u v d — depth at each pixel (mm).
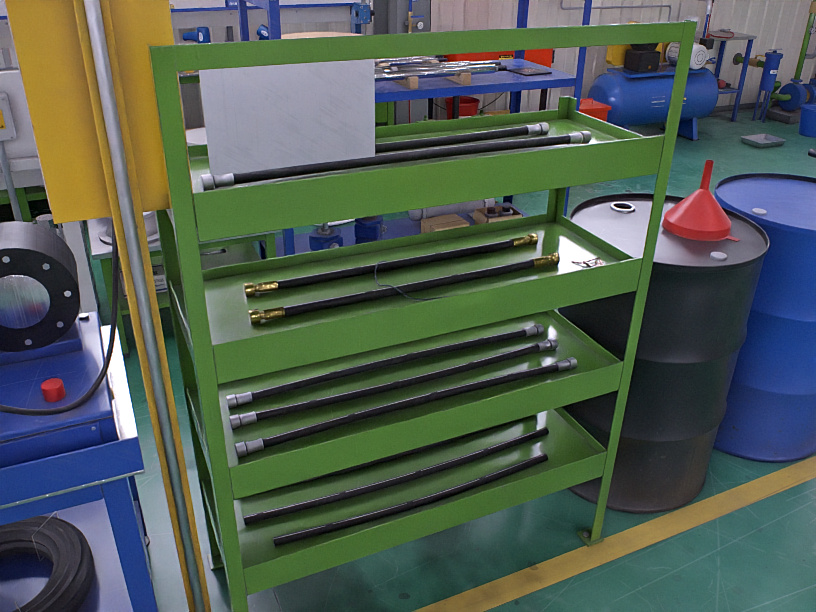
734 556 2152
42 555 1834
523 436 2136
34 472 1300
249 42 1145
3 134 2442
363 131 1299
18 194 4269
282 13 5082
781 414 2436
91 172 1227
